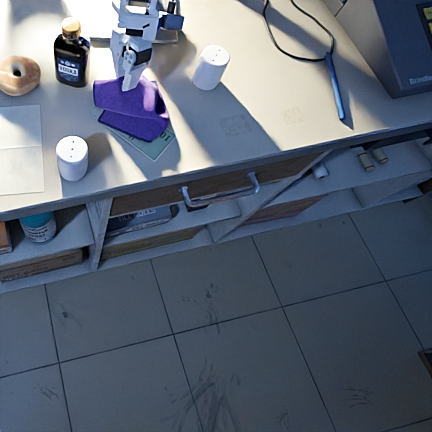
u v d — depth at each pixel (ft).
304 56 2.557
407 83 2.296
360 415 4.193
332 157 3.957
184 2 2.789
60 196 2.159
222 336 4.552
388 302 4.684
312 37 2.627
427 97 2.402
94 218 3.185
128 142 2.291
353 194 4.946
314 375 4.364
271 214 4.489
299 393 4.291
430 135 2.521
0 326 4.640
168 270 4.891
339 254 4.942
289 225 4.785
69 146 2.034
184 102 2.416
